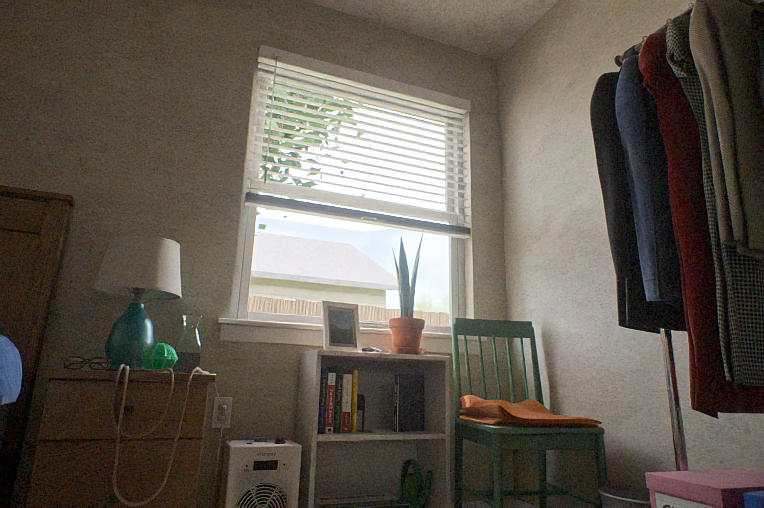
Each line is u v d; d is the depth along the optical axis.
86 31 2.047
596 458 1.720
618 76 1.419
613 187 1.306
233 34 2.299
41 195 1.771
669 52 1.186
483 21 2.604
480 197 2.632
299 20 2.454
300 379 2.010
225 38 2.279
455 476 2.016
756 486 1.052
